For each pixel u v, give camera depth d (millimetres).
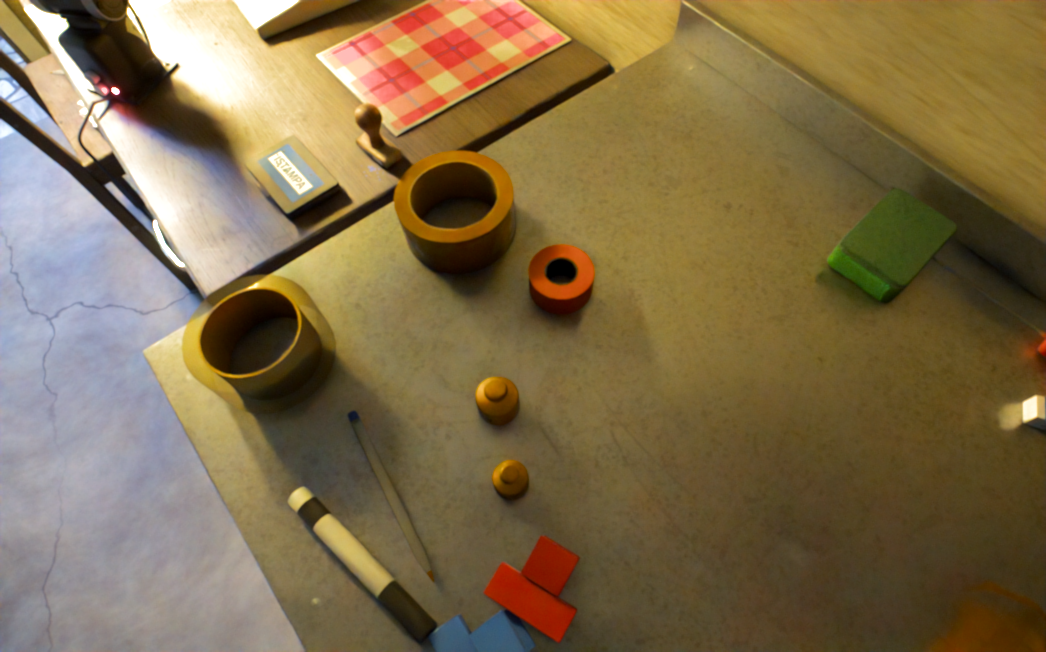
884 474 438
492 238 502
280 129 755
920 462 442
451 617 399
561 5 817
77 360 1439
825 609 397
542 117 618
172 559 1219
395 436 459
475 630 376
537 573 393
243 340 500
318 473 446
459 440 457
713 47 632
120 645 1145
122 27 738
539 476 443
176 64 815
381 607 402
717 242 540
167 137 753
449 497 436
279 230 679
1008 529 418
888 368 479
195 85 798
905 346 488
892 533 419
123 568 1212
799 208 557
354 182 711
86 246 1602
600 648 388
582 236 545
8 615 1172
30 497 1283
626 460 447
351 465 449
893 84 513
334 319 508
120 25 735
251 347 497
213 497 1278
